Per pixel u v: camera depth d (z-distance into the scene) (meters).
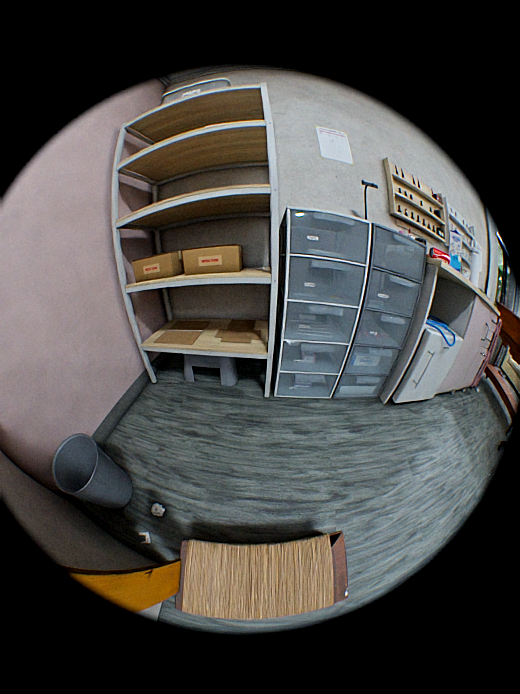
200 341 0.855
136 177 0.483
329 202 0.635
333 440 0.634
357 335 0.641
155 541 0.273
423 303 0.460
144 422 0.744
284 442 0.661
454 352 0.439
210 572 0.138
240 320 1.074
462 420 0.391
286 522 0.365
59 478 0.215
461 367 0.471
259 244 0.851
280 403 0.861
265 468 0.564
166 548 0.258
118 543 0.199
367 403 0.784
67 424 0.402
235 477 0.535
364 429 0.647
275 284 0.584
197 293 1.069
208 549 0.196
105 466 0.342
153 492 0.448
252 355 0.767
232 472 0.554
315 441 0.646
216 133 0.294
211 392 0.948
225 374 0.958
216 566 0.155
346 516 0.330
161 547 0.257
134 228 0.637
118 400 0.737
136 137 0.289
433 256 0.333
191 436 0.697
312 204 0.667
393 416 0.664
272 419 0.775
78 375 0.495
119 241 0.566
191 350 0.808
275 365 1.139
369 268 0.491
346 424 0.695
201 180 0.663
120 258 0.605
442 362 0.494
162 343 0.852
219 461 0.596
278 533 0.332
